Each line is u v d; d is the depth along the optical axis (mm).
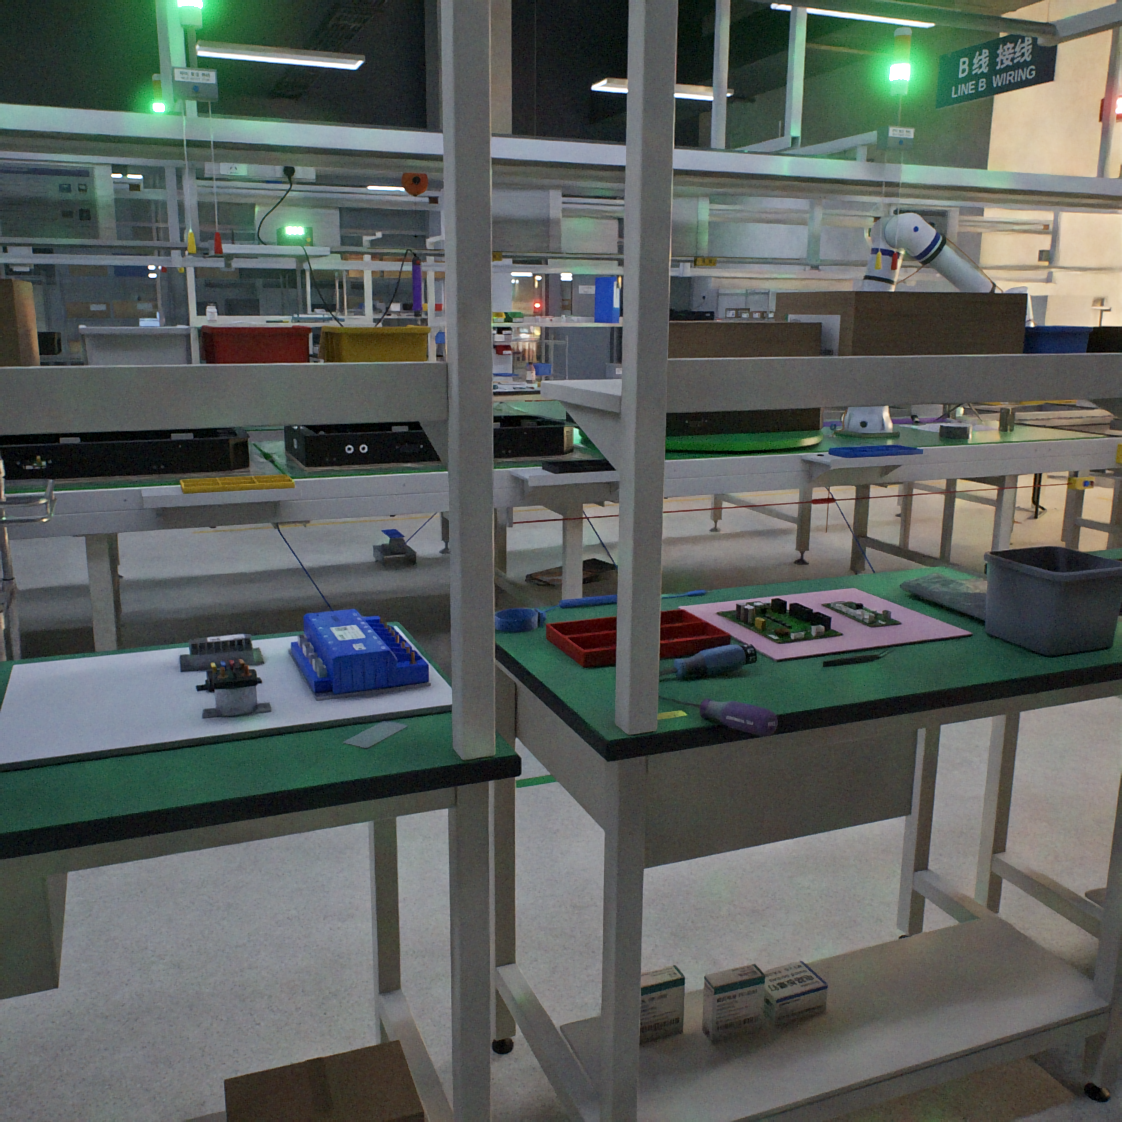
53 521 2984
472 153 1070
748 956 2214
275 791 1130
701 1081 1580
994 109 9667
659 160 1145
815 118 12061
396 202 5002
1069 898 2101
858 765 1474
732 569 5518
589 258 4157
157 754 1221
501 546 4994
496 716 1774
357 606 4792
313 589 5076
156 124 3189
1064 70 9862
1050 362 1444
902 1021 1716
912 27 8976
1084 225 10320
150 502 2903
